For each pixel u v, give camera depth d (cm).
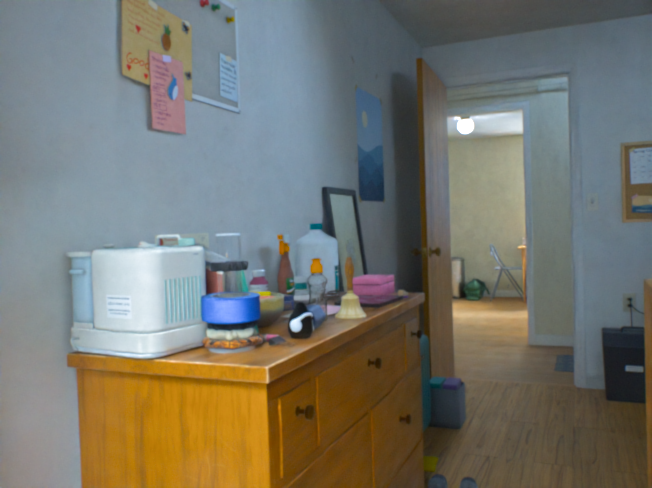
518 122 761.2
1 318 112.8
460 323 660.3
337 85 273.7
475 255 898.7
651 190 373.1
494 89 540.3
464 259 886.5
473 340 562.4
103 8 138.9
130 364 117.7
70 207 128.6
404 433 190.5
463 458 280.9
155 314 115.1
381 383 169.9
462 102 551.6
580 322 391.4
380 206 329.0
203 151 174.7
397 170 361.4
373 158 318.8
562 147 520.0
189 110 168.8
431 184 361.1
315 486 127.0
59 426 124.7
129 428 121.2
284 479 114.8
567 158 518.8
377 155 325.3
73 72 130.2
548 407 353.4
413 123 398.9
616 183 381.6
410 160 389.8
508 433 312.2
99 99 137.1
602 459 274.4
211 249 177.4
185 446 116.0
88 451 125.6
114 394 122.4
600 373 389.0
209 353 119.2
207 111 177.0
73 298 125.8
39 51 122.1
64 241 126.9
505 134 861.9
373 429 162.6
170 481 117.7
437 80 387.9
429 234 352.0
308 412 117.4
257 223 203.1
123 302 116.6
